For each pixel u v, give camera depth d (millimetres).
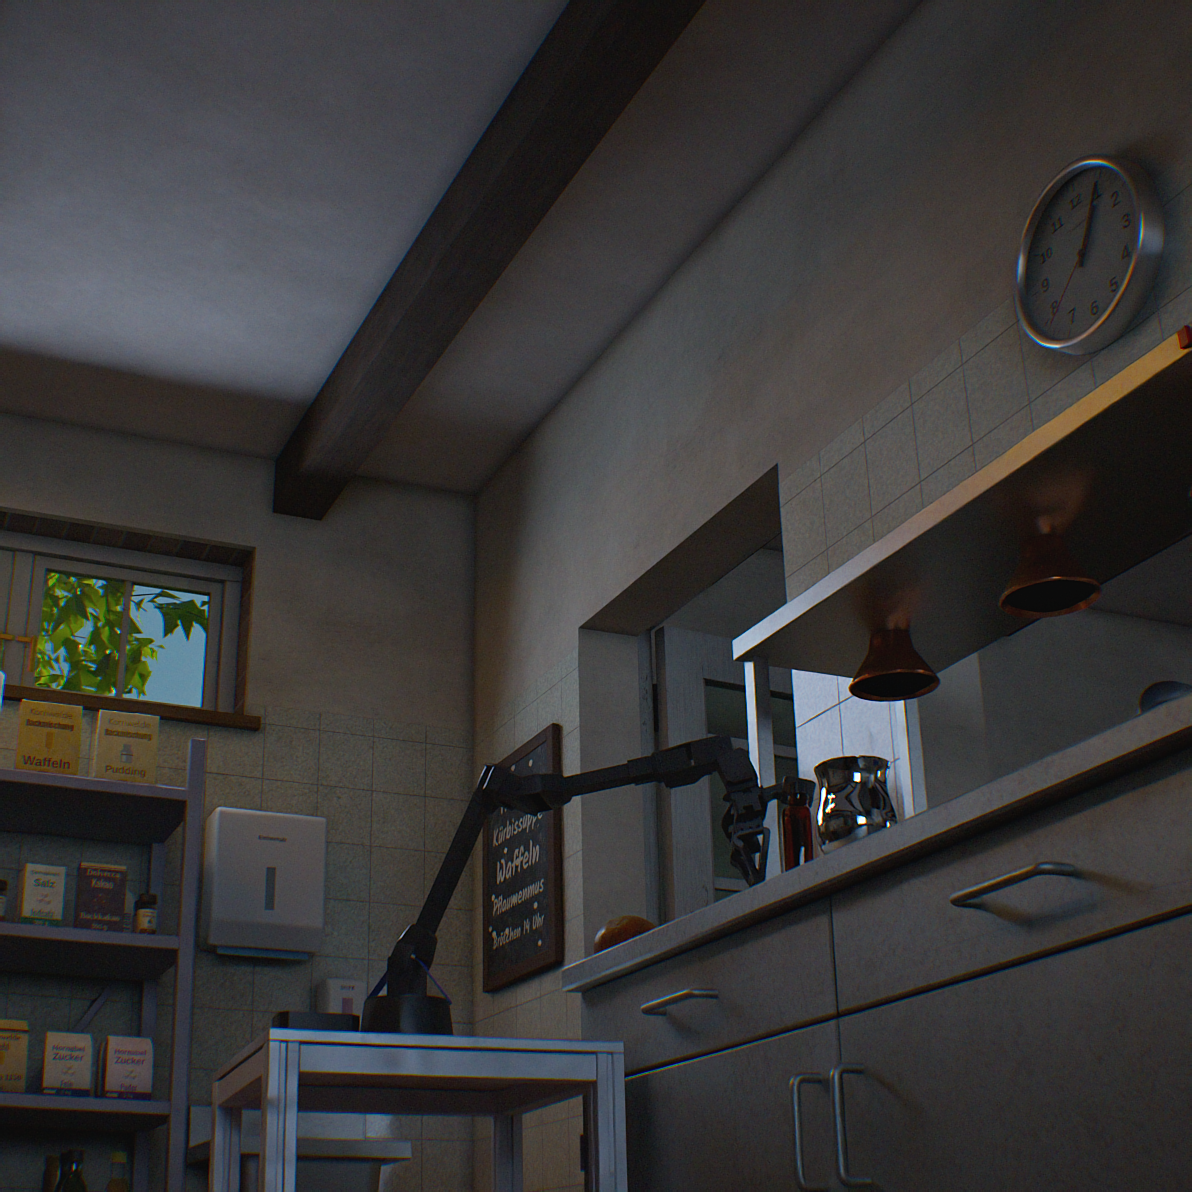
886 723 2888
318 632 4634
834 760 2019
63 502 4450
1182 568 5610
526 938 4122
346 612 4692
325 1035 2139
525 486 4632
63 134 3403
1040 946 1576
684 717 4191
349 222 3727
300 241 3788
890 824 1991
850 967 1860
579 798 4004
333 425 4252
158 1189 3929
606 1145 2213
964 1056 1653
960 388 2828
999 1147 1582
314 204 3661
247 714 4460
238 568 4764
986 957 1647
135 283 3921
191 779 3865
